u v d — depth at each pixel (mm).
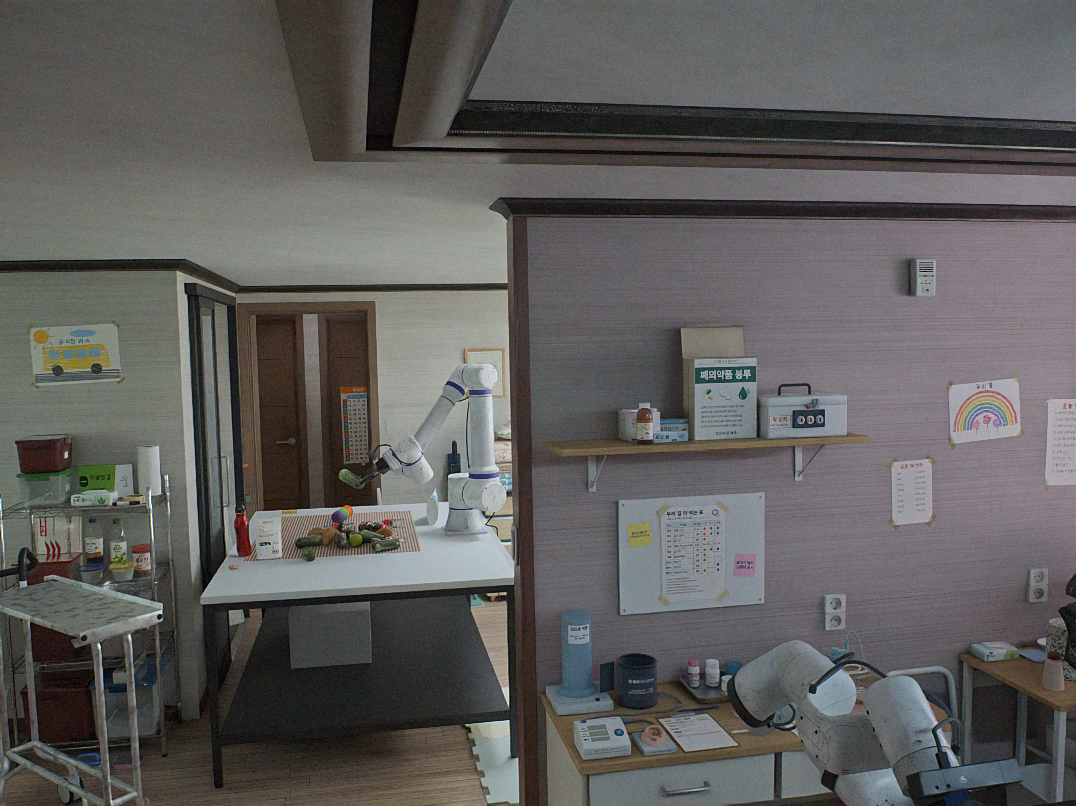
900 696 1123
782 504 2910
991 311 3003
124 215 2792
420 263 4808
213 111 1575
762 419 2706
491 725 4300
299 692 4176
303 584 3833
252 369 6451
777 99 1768
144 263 4228
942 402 2992
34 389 4205
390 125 1806
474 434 4617
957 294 2975
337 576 3956
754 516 2879
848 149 1951
